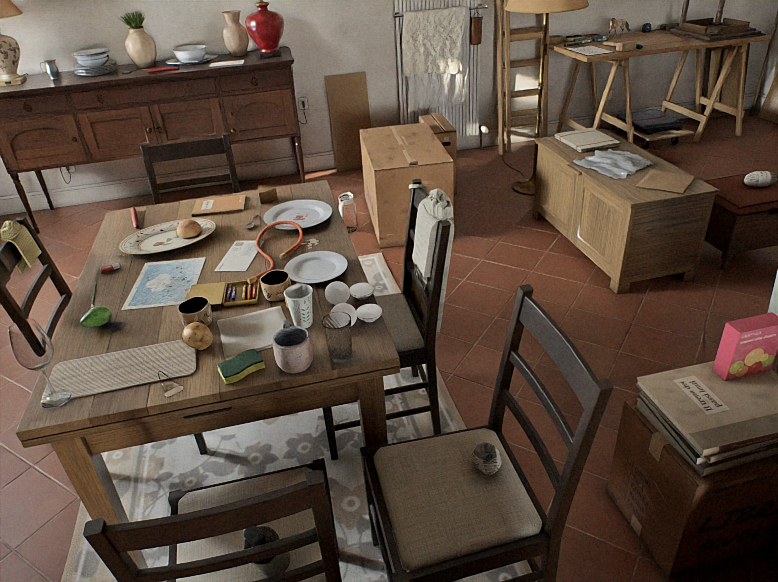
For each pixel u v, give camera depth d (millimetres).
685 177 2996
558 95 5062
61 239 4091
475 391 2536
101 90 3810
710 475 1588
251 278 1889
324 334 1663
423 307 2219
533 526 1451
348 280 1903
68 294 2268
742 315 2869
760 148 4688
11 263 1957
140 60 3975
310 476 1052
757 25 5147
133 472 2264
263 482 1600
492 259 3479
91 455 1558
